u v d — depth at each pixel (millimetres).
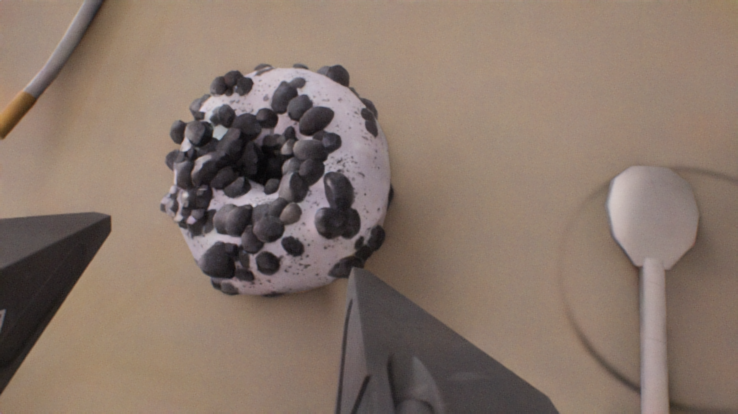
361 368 79
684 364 134
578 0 185
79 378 168
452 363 84
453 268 157
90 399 165
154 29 225
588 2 184
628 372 136
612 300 144
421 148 175
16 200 203
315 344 156
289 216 139
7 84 231
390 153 177
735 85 160
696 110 160
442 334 95
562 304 146
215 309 168
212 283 155
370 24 200
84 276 183
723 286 139
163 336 168
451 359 85
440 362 83
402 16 199
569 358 140
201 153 155
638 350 138
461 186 166
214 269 137
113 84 217
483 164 168
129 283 178
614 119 164
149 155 198
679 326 138
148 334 169
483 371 83
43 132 215
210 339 164
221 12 220
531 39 183
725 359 133
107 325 174
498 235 158
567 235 153
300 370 154
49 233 96
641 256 141
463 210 163
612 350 139
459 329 149
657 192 144
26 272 85
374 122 156
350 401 83
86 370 169
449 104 179
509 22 187
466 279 155
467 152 171
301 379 153
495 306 150
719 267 141
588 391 136
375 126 153
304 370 154
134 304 175
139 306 174
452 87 182
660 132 160
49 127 215
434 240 161
